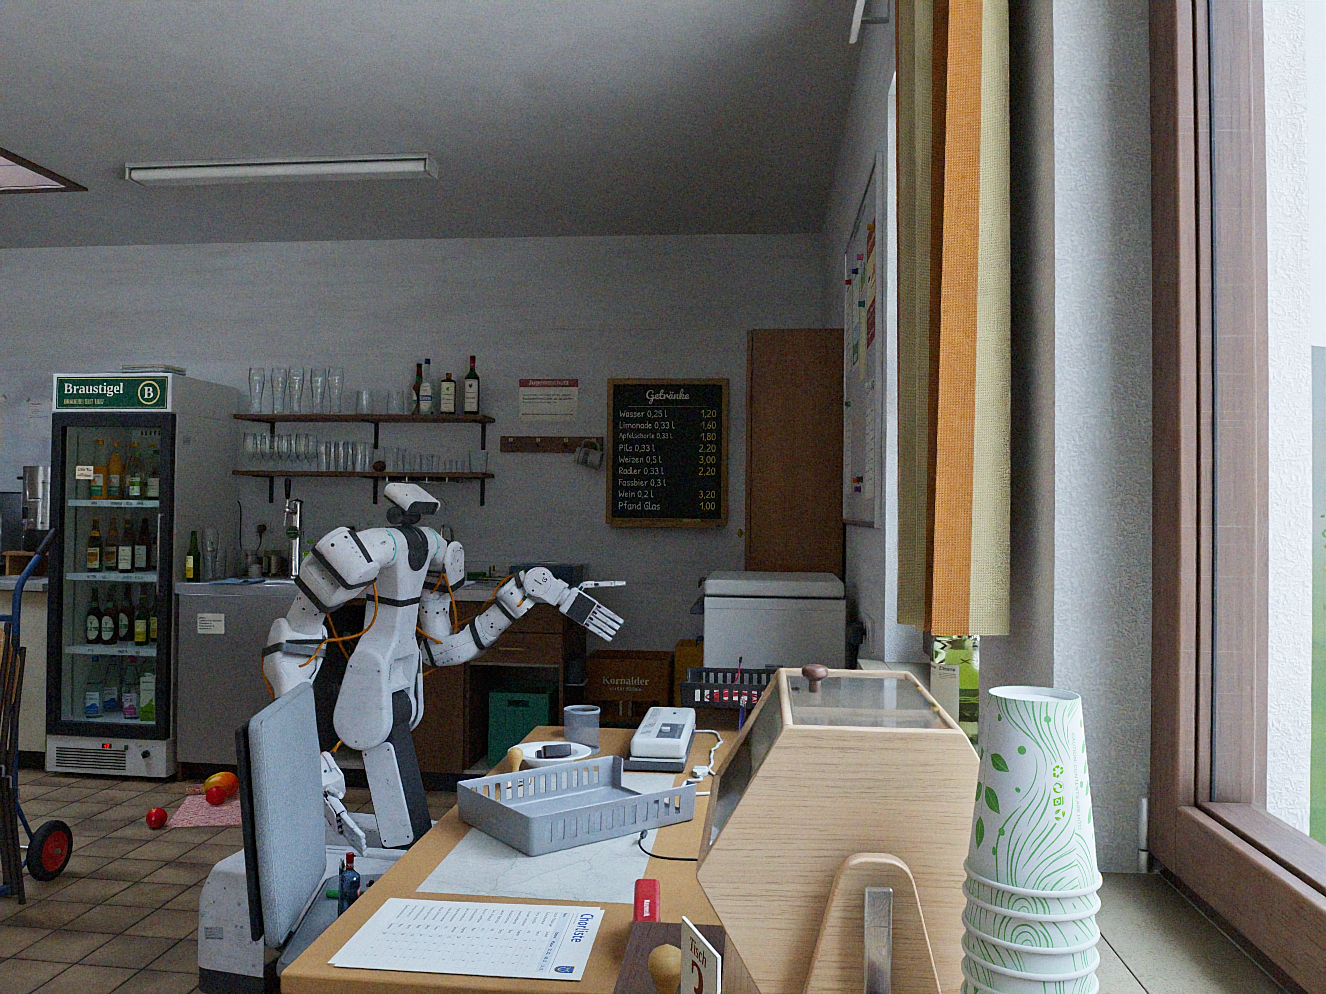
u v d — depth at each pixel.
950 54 1.049
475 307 5.194
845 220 3.560
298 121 3.617
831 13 2.782
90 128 3.683
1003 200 1.054
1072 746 0.592
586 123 3.620
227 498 5.161
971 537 1.041
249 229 5.066
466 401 5.030
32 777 4.680
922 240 1.086
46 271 5.436
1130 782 0.969
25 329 5.440
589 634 5.098
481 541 5.163
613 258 5.130
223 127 3.676
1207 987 0.728
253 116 3.570
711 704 2.602
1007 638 1.165
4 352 5.449
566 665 4.573
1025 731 0.593
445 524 4.966
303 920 2.044
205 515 4.955
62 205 4.656
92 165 4.095
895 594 2.318
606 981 1.187
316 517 5.252
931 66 1.087
